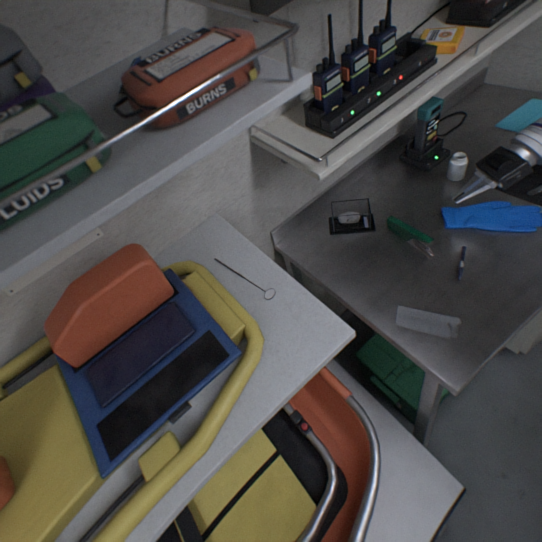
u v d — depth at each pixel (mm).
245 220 1135
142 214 902
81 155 401
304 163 865
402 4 1083
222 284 884
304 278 1524
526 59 1445
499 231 1121
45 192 441
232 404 677
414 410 1502
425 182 1299
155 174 459
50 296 865
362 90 919
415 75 963
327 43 988
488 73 1553
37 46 626
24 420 737
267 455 1190
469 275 1054
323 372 1150
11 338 860
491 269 1052
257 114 506
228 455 660
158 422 662
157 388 698
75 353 735
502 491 1501
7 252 425
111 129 552
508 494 1496
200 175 948
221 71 452
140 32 705
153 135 516
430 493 1099
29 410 747
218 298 808
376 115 917
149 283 760
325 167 840
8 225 435
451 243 1128
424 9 1149
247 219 1139
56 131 426
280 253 1277
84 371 757
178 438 693
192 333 747
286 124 978
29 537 626
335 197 1346
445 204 1223
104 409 699
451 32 1020
